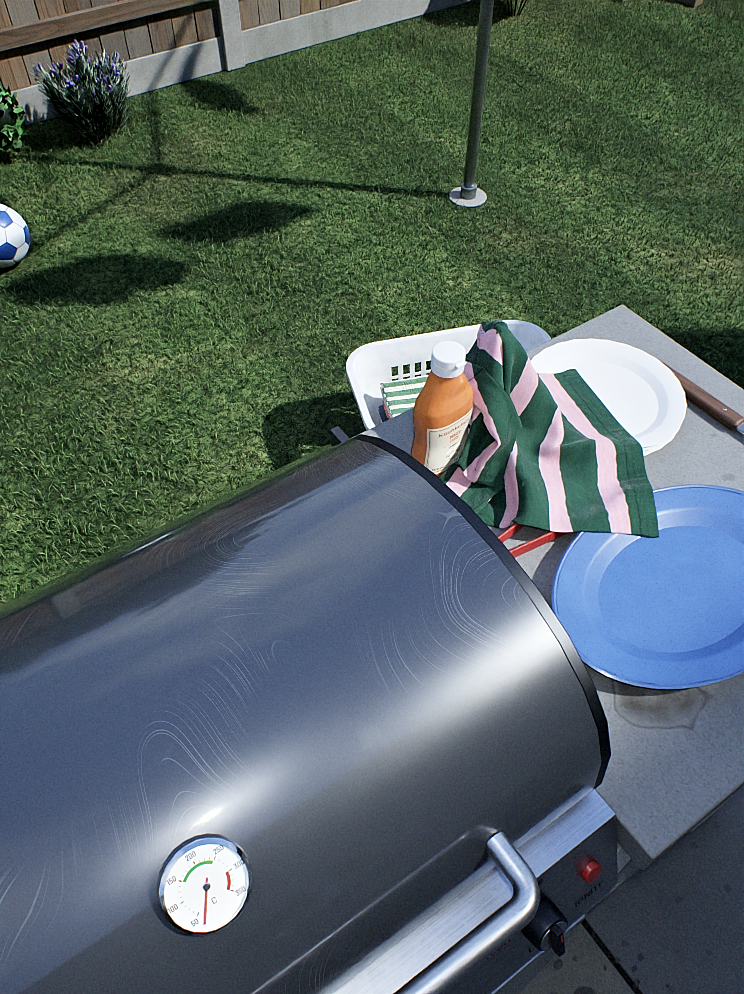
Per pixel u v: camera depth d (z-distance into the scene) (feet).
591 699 2.359
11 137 10.675
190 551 2.499
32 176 10.908
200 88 12.535
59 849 1.904
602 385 3.888
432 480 2.603
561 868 2.563
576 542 3.266
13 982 1.785
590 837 2.587
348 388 8.267
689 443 3.726
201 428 7.909
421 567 2.384
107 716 2.084
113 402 8.141
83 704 2.108
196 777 2.018
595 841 2.618
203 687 2.140
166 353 8.613
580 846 2.574
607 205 10.436
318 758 2.087
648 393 3.851
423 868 2.162
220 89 12.541
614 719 2.876
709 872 5.321
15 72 11.281
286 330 8.853
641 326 4.260
